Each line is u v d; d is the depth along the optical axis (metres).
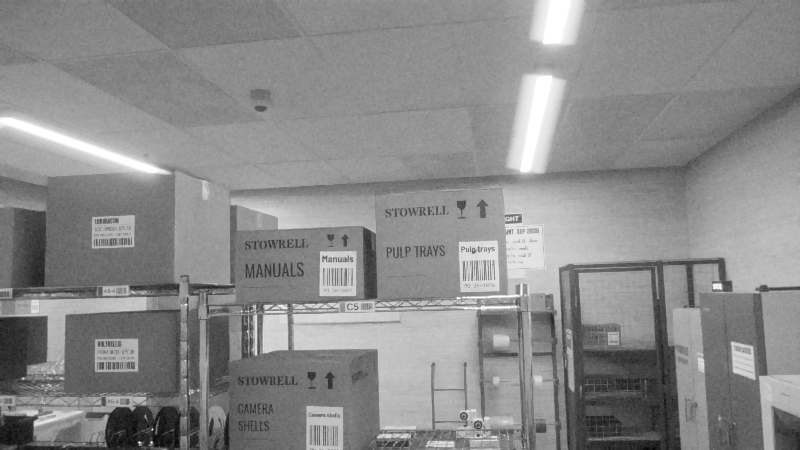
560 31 2.568
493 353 5.940
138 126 4.006
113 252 1.808
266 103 3.358
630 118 4.175
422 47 2.858
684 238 5.841
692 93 3.657
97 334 1.800
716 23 2.671
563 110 3.944
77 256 1.820
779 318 3.037
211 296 6.562
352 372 1.726
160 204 1.805
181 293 1.732
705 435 4.105
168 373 1.764
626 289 5.873
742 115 4.169
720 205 4.980
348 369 1.694
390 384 6.101
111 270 1.804
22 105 3.492
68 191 1.843
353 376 1.733
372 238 1.907
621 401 4.930
